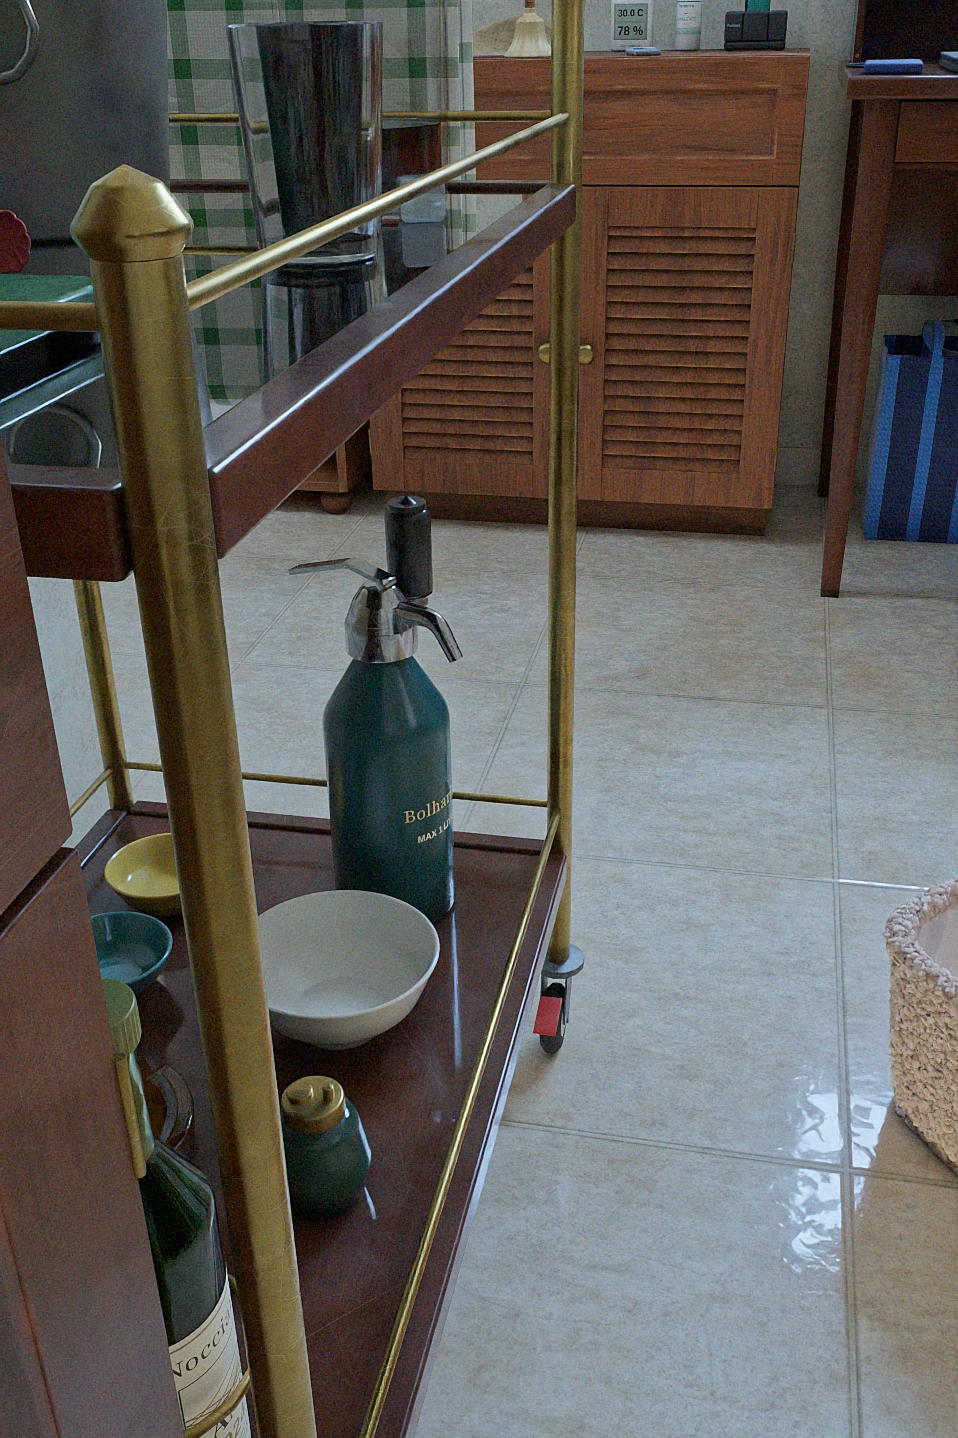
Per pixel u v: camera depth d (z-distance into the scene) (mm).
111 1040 369
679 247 2212
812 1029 1276
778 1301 1010
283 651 2054
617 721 1833
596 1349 977
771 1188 1106
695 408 2324
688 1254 1049
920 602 2175
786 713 1845
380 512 2615
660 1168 1127
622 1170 1126
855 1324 991
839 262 2442
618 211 2203
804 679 1936
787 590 2230
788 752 1749
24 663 310
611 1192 1106
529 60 2128
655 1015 1298
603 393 2342
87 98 725
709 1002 1314
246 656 2041
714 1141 1153
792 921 1427
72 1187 354
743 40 2249
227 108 1017
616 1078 1223
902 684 1916
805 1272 1033
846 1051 1249
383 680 1006
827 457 2610
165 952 1011
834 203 2474
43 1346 345
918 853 1536
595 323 2291
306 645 2072
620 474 2401
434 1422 929
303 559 2398
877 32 2311
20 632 307
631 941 1402
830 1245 1054
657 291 2255
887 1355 968
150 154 772
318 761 1751
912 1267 1035
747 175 2139
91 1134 362
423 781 1030
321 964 1017
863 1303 1007
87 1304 368
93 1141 364
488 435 2431
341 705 1018
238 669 2001
